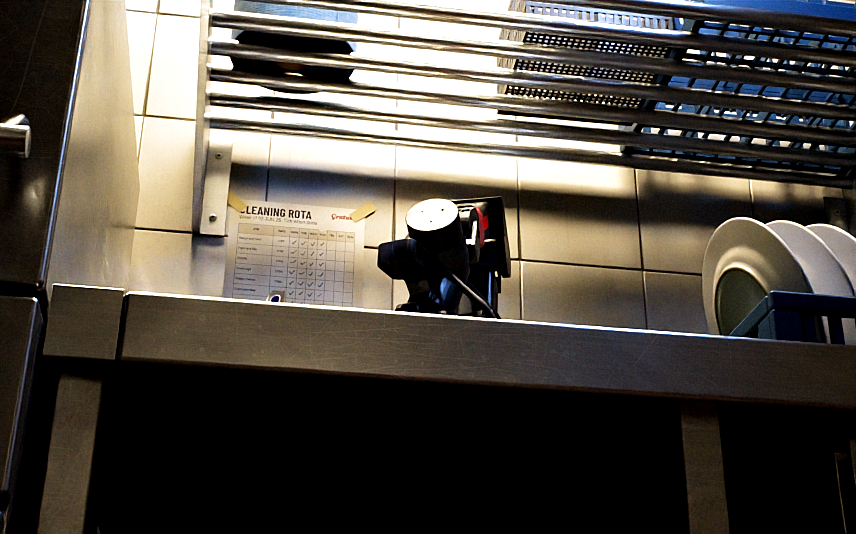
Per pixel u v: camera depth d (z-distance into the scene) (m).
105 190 1.457
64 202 1.147
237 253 1.933
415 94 1.911
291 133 2.004
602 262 2.036
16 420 0.999
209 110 1.935
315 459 1.374
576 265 2.029
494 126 1.989
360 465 1.392
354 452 1.352
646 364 1.155
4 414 0.998
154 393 1.198
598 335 1.160
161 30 2.093
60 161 1.121
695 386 1.154
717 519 1.131
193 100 2.043
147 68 2.056
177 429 1.289
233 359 1.091
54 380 1.173
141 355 1.078
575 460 1.372
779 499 1.316
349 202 2.008
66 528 1.032
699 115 1.980
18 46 1.165
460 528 1.627
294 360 1.100
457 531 1.642
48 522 1.032
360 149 2.055
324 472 1.416
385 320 1.131
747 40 1.804
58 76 1.158
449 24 2.199
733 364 1.170
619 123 2.019
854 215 2.124
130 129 1.685
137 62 2.058
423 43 1.794
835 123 2.020
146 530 1.652
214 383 1.118
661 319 2.007
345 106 1.955
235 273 1.918
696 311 2.025
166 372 1.095
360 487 1.467
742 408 1.168
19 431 1.003
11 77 1.149
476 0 2.232
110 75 1.415
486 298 1.722
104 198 1.454
